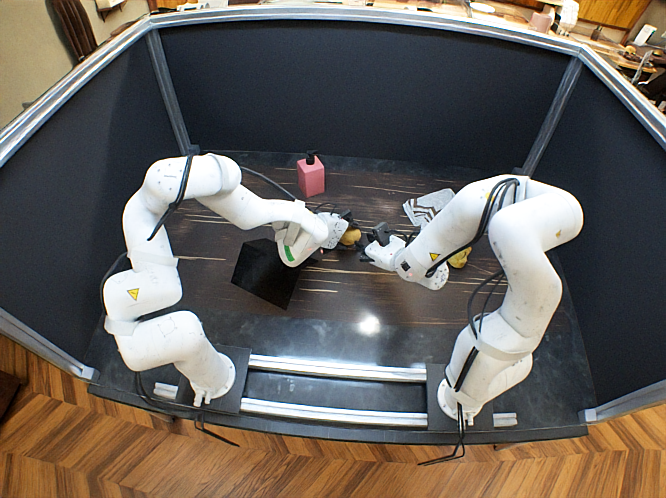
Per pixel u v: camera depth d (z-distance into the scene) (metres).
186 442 1.379
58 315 0.797
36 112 0.622
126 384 0.868
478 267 1.138
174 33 1.069
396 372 0.897
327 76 1.194
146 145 1.190
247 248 1.063
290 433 0.821
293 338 0.979
